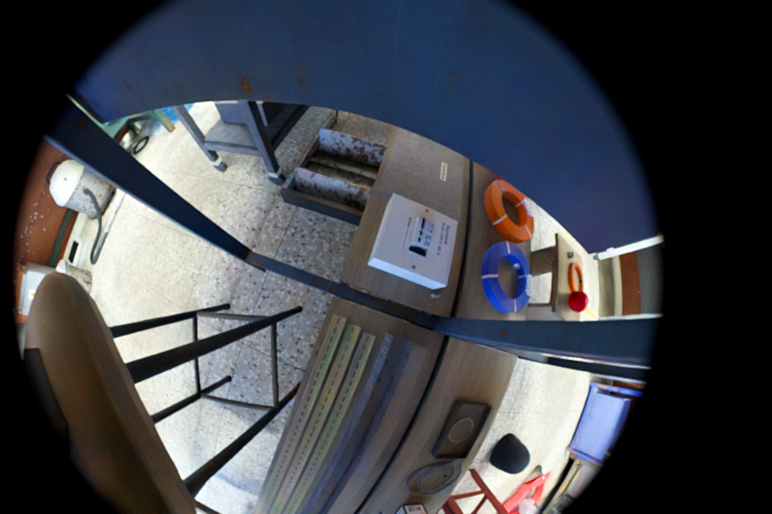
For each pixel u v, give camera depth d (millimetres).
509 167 53
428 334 470
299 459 397
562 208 50
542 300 694
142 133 847
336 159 777
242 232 707
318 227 717
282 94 59
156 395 566
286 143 791
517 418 583
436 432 418
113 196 741
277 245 701
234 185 745
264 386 610
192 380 596
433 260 431
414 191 526
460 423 417
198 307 650
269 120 538
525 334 195
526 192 58
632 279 542
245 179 751
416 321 490
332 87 52
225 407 585
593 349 87
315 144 717
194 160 775
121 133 717
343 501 357
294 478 380
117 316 617
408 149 558
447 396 439
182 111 387
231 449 199
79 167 410
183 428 547
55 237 474
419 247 437
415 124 58
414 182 532
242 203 729
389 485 380
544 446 527
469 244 520
